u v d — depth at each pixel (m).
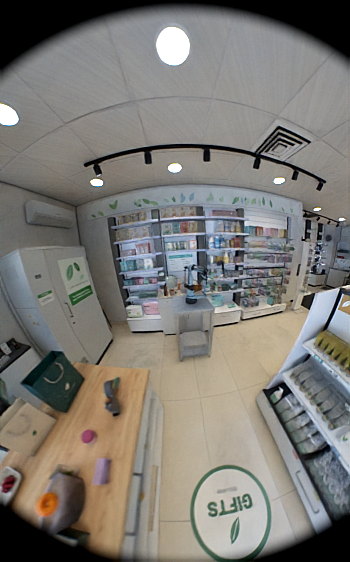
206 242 2.061
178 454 0.514
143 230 1.720
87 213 1.715
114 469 0.160
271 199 1.797
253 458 0.398
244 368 1.311
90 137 0.508
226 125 0.558
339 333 0.419
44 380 0.288
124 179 1.315
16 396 0.354
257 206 1.856
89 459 0.167
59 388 0.343
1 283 0.556
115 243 1.729
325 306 0.465
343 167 0.510
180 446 0.578
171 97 0.331
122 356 1.648
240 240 1.852
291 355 0.588
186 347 1.586
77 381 0.472
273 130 0.491
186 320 1.984
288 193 1.611
